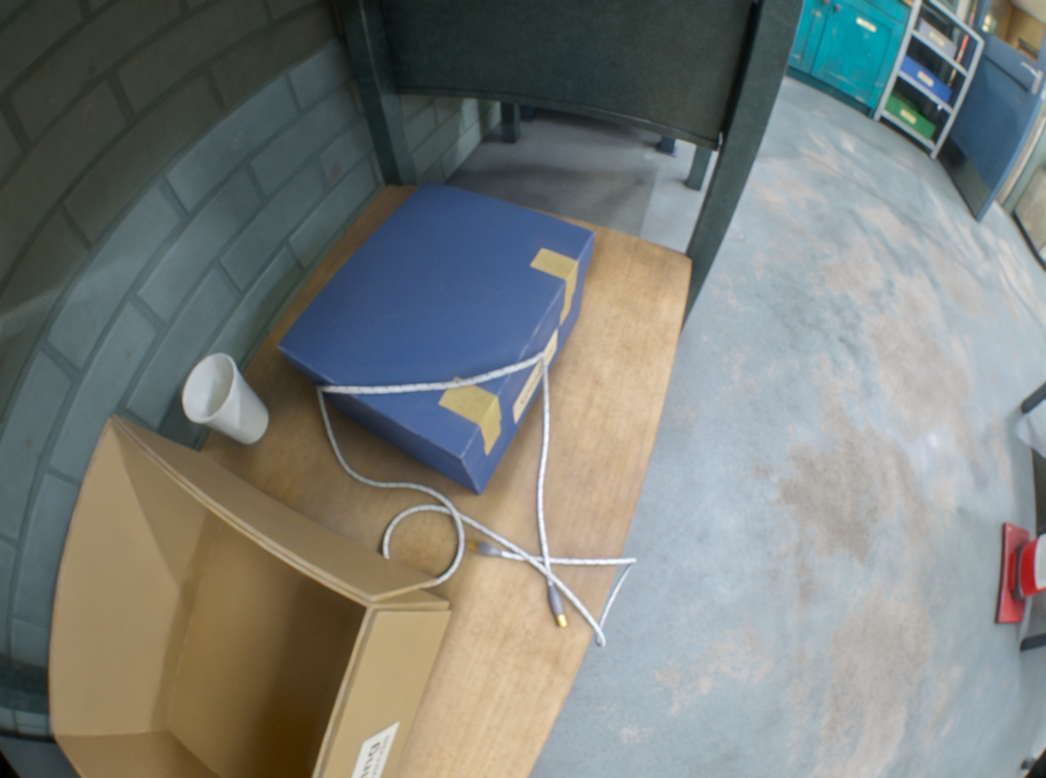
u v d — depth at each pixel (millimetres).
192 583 315
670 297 506
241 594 330
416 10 387
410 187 628
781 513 549
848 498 547
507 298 342
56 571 206
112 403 308
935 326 727
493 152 998
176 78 249
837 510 540
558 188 914
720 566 519
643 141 1032
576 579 352
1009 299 811
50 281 193
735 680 430
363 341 325
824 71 1363
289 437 423
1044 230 872
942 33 819
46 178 149
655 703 427
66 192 182
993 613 338
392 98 510
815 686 399
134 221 282
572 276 363
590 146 1010
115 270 277
